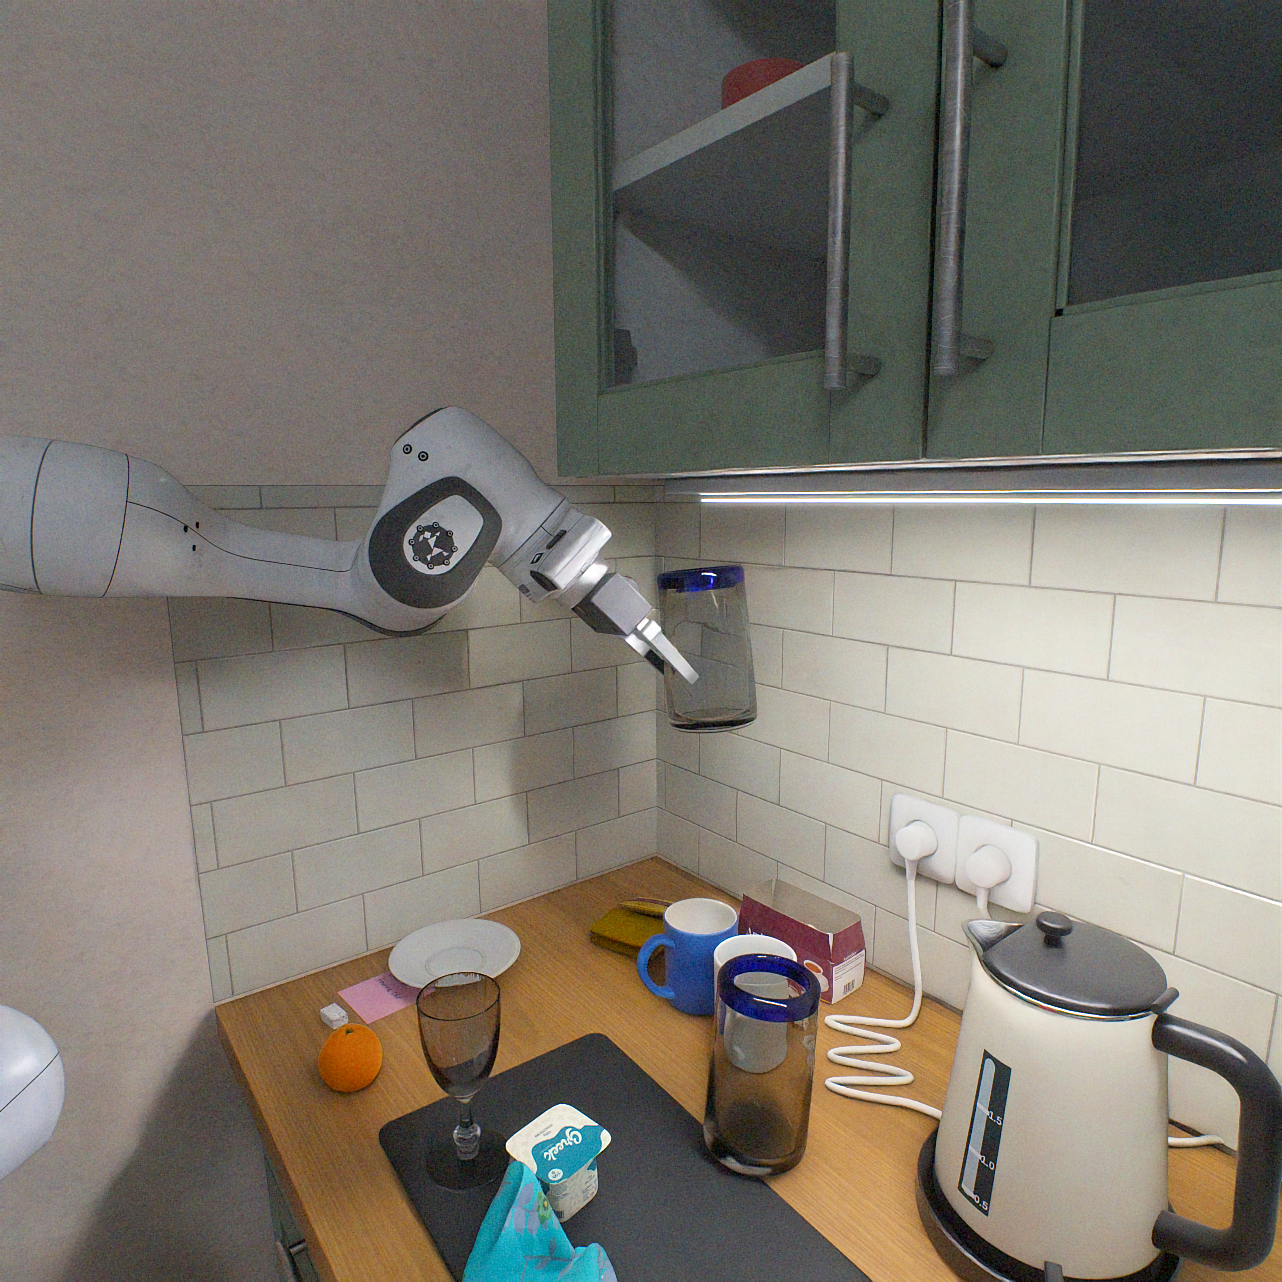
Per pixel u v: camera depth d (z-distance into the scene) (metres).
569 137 0.621
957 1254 0.556
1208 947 0.657
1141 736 0.682
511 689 1.051
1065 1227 0.518
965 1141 0.567
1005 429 0.380
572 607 0.732
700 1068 0.773
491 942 0.977
